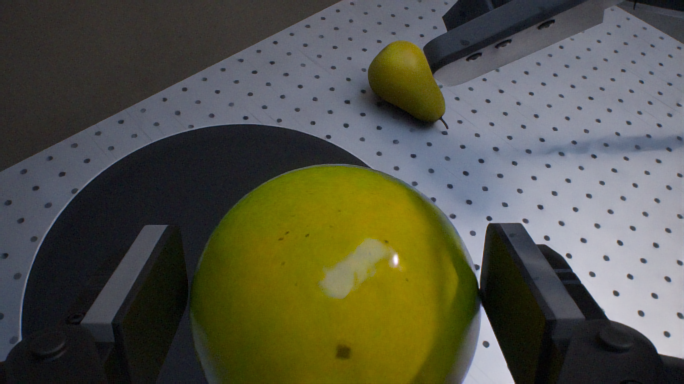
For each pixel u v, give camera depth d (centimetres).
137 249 11.1
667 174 57.4
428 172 55.0
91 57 65.0
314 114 58.5
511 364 10.9
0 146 64.0
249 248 11.3
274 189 12.3
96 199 33.7
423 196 13.0
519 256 10.9
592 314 9.8
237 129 37.9
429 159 56.1
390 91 56.5
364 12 69.8
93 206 33.4
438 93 56.7
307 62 63.3
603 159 57.9
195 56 76.7
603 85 64.9
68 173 51.6
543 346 9.3
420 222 11.8
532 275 10.2
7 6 54.4
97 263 31.2
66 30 60.5
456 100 62.3
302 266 10.6
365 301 10.4
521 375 10.3
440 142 57.6
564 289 9.8
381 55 56.1
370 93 61.1
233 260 11.4
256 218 11.7
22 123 64.1
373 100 60.4
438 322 11.0
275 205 11.8
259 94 59.6
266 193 12.3
